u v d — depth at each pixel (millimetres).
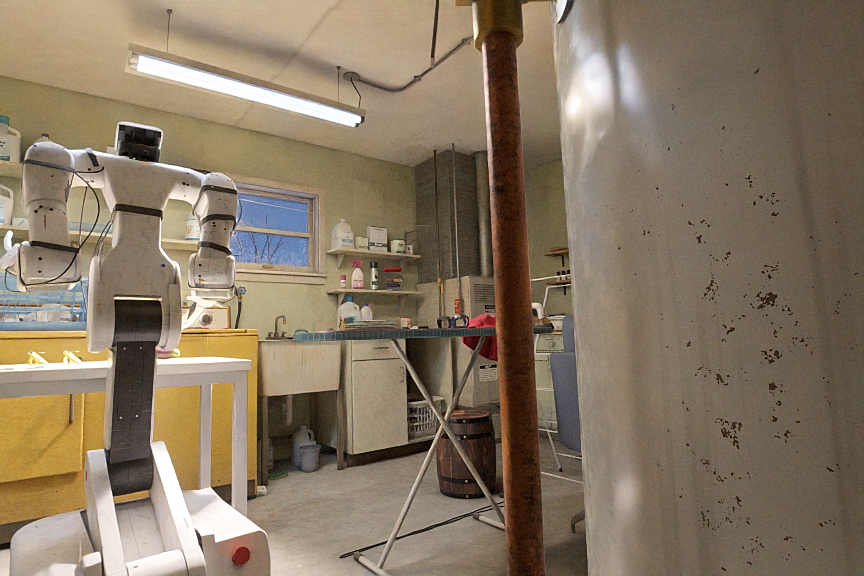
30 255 1126
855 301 147
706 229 193
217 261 1414
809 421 157
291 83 2934
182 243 2973
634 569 234
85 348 2172
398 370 3403
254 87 2400
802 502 158
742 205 180
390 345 3387
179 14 2261
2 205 2494
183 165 3246
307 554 1872
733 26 183
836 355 151
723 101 187
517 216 283
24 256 1121
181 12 2247
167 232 3139
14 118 2698
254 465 2555
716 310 188
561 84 336
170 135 3215
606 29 256
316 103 2624
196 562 1050
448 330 1745
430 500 2468
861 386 145
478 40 306
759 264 173
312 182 3825
